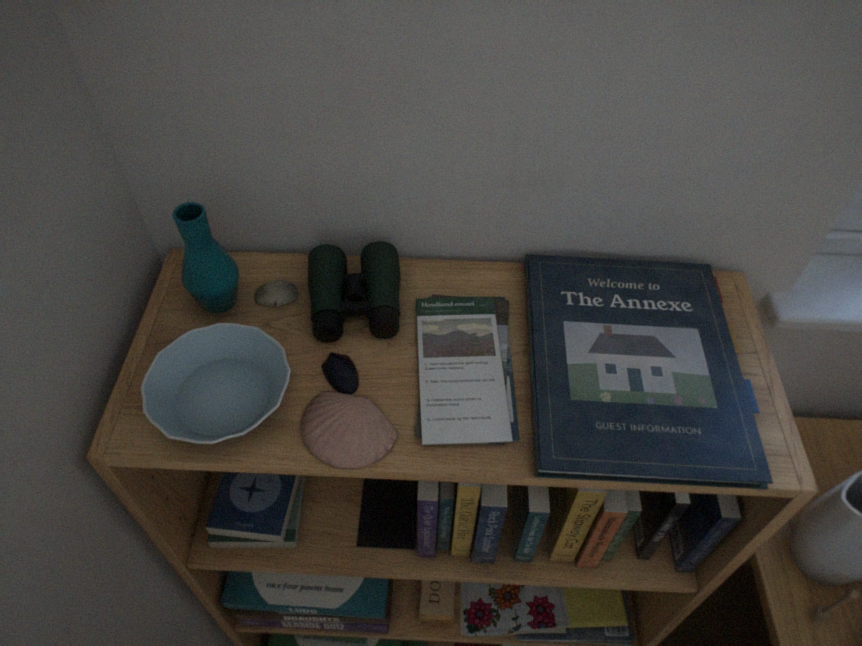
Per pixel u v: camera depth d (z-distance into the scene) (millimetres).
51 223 699
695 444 728
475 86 736
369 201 869
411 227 901
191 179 854
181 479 958
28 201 659
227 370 796
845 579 937
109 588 858
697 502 918
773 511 772
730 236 889
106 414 762
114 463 735
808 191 827
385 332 819
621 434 734
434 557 998
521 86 734
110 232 823
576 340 814
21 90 641
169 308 861
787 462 735
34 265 672
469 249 928
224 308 849
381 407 772
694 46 690
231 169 839
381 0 668
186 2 678
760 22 668
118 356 856
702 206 852
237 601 1134
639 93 734
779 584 984
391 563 994
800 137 768
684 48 692
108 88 757
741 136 770
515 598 1272
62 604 750
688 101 739
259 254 923
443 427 749
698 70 710
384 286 833
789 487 717
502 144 793
